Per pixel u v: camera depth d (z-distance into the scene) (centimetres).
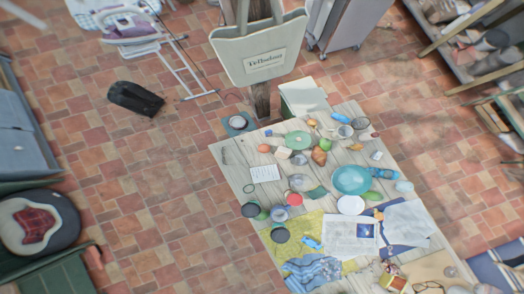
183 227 157.0
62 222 143.2
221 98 171.0
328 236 86.8
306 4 139.9
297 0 185.4
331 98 175.2
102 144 162.1
